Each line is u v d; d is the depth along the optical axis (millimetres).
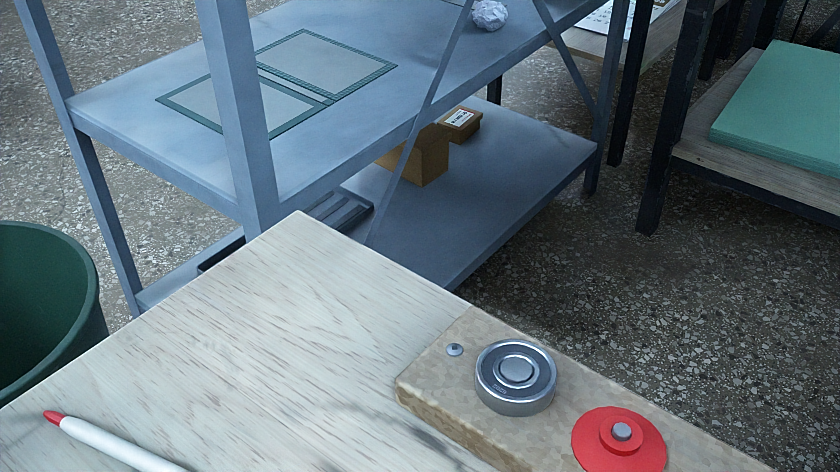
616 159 1940
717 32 2198
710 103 1714
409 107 1129
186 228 1777
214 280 413
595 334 1520
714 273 1655
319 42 1284
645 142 2046
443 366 343
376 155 1076
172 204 1847
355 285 409
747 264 1676
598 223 1786
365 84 1179
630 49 1755
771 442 1330
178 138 1066
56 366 860
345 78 1190
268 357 371
